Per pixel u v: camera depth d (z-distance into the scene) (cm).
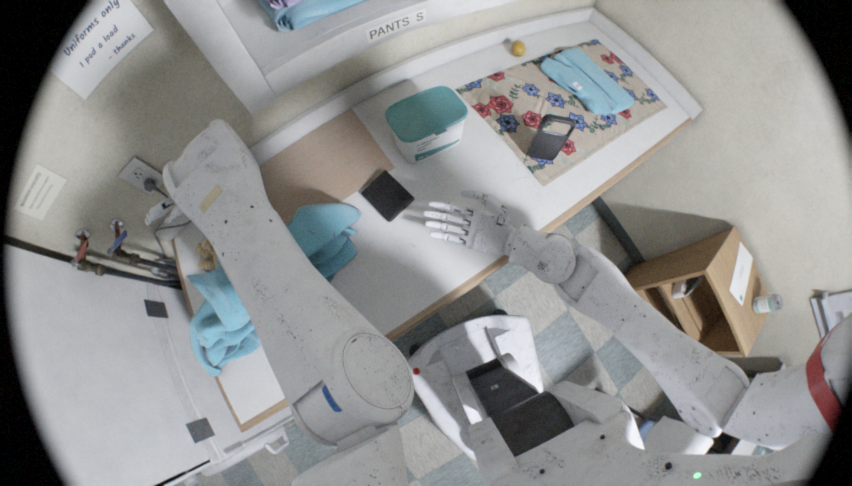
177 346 64.9
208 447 54.1
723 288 71.4
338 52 27.3
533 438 35.9
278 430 96.8
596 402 30.5
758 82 43.7
